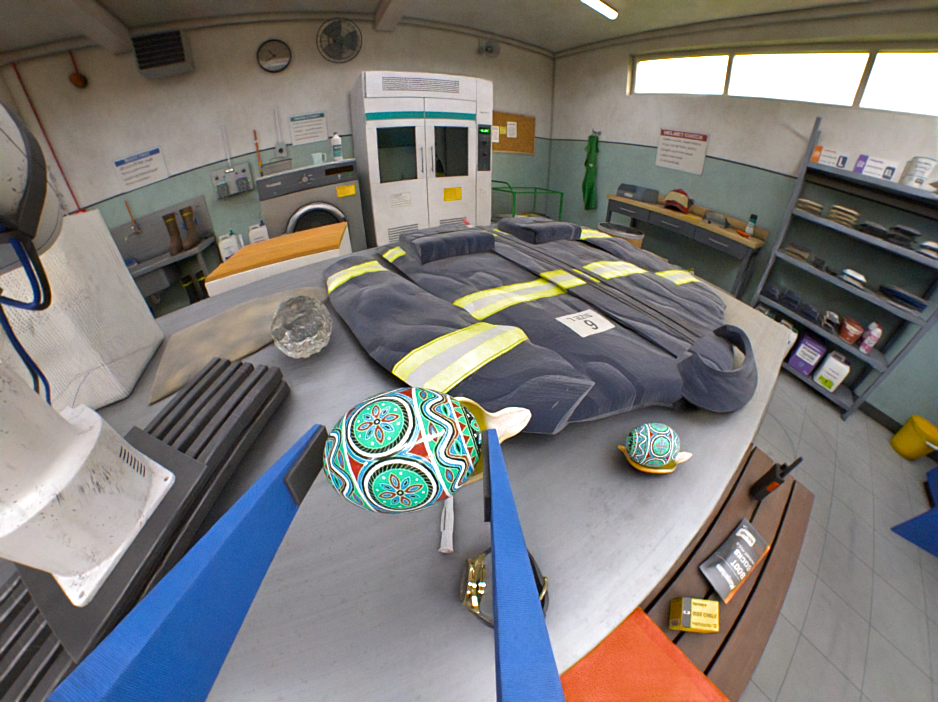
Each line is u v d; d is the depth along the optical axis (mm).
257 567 54
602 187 3031
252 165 1914
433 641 137
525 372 315
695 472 234
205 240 1894
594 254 655
